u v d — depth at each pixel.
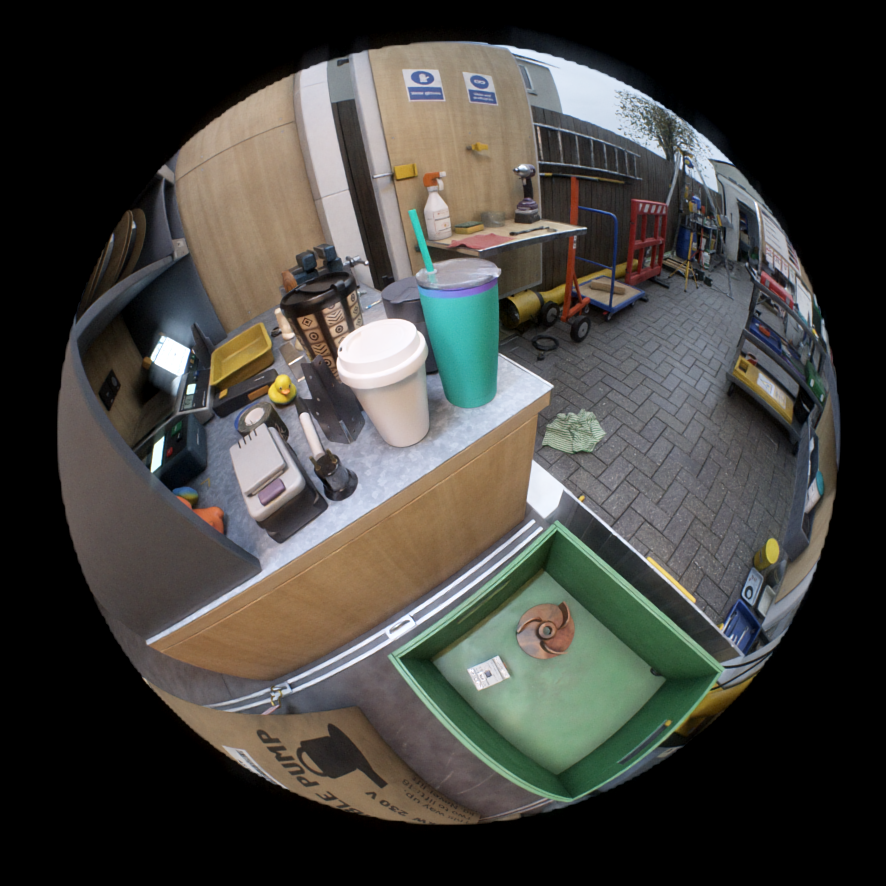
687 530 1.051
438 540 0.442
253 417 0.371
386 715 0.392
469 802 0.216
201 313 0.632
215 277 0.690
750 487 1.070
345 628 0.448
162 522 0.164
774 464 1.096
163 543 0.170
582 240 2.334
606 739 0.282
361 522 0.308
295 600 0.316
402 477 0.327
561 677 0.403
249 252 0.719
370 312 0.591
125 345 0.447
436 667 0.452
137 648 0.347
